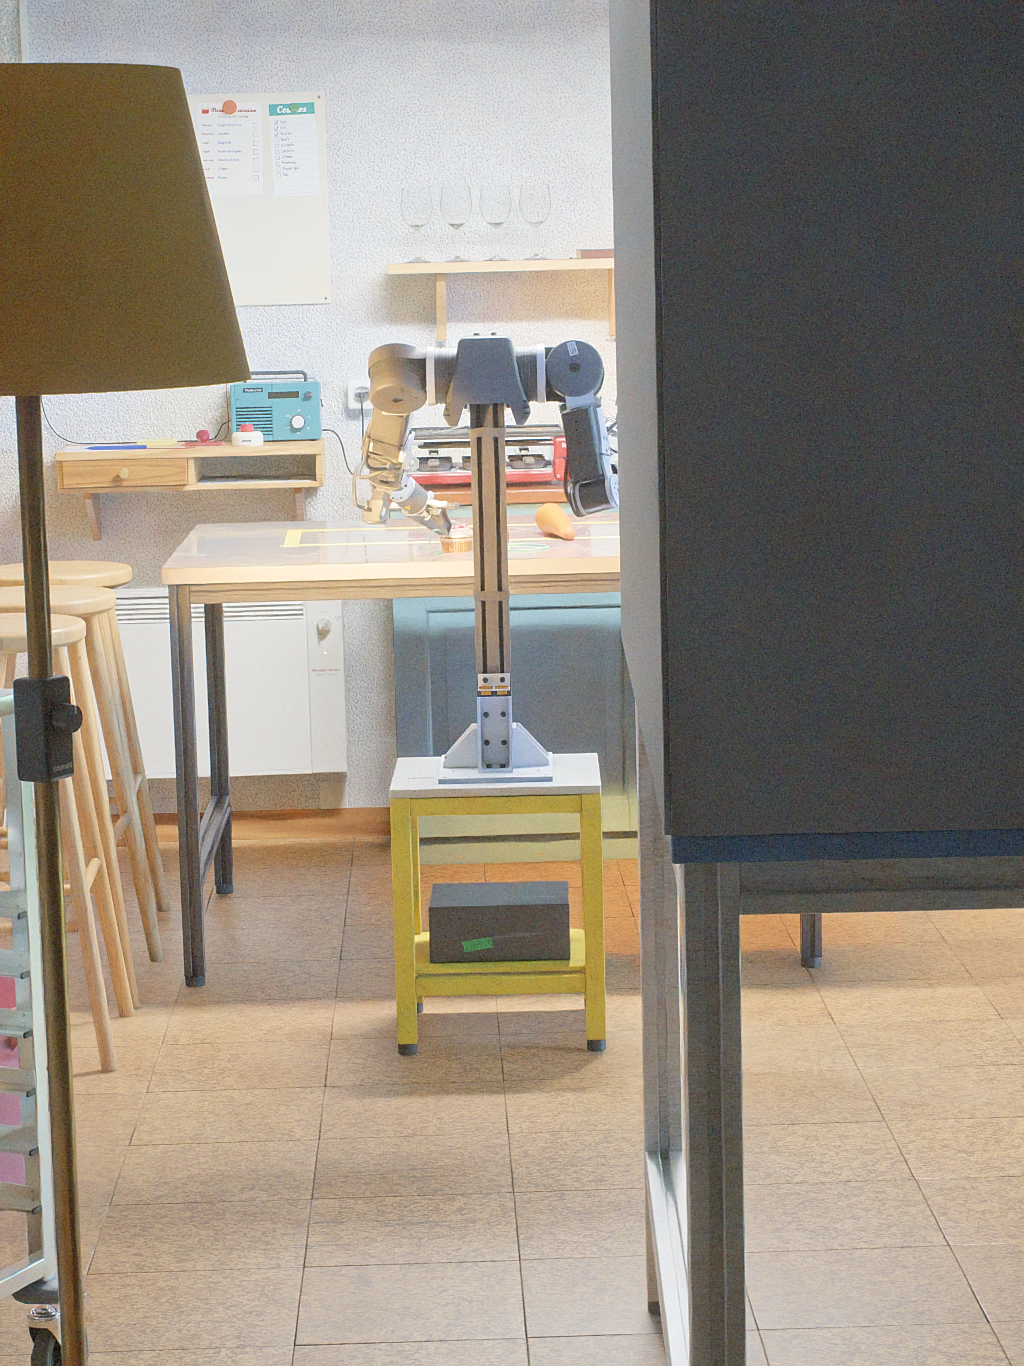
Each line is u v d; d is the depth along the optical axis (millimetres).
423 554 5821
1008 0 2525
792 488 2586
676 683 2611
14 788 3626
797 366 2571
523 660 6775
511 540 6041
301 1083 5136
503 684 5338
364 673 7180
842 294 2562
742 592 2599
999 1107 4894
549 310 7067
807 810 2627
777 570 2596
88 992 5242
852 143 2543
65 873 5662
